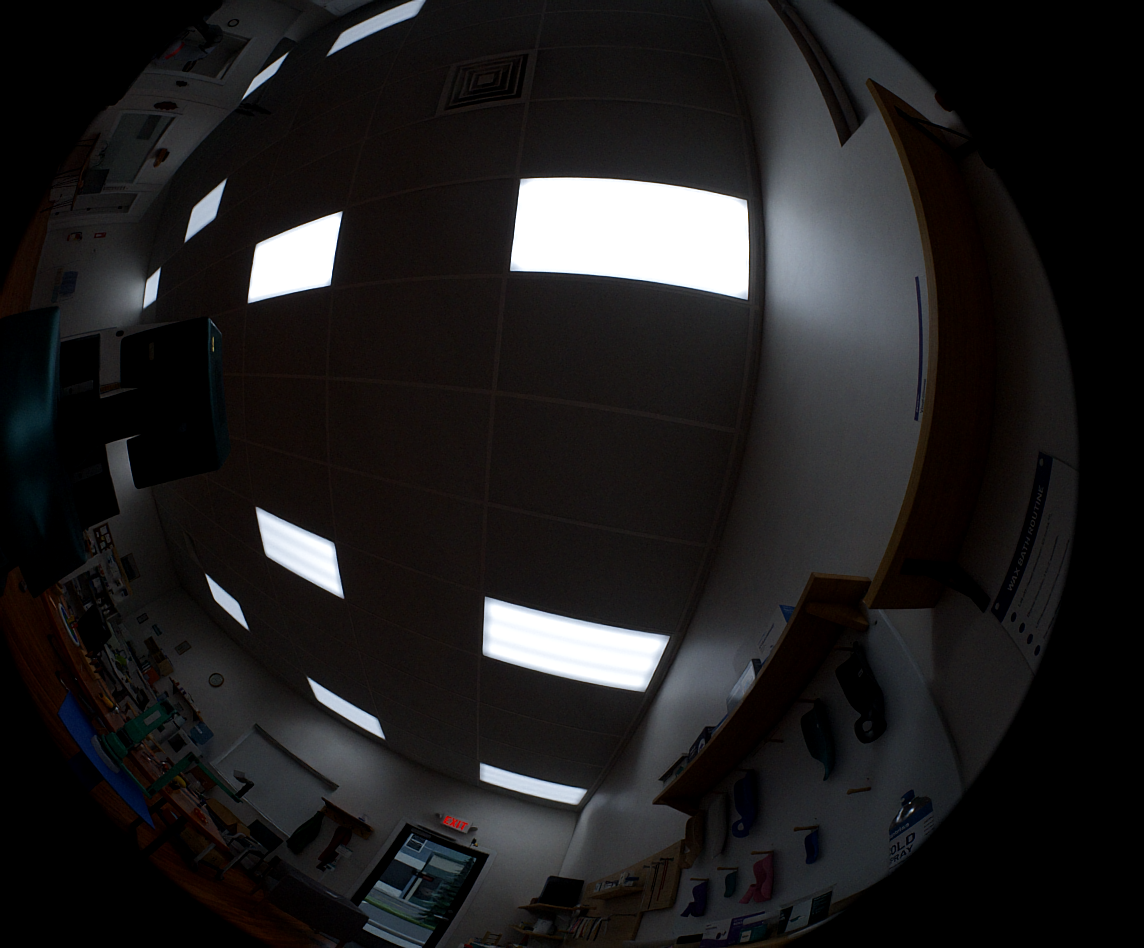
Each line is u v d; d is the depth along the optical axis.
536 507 1.977
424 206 1.726
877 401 0.535
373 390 2.107
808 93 0.411
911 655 0.264
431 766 3.296
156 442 0.168
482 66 1.340
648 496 1.785
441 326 1.882
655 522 1.805
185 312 2.760
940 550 0.243
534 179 1.524
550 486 1.924
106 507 0.189
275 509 2.742
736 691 0.705
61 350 0.105
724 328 1.478
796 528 0.899
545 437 1.868
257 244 2.161
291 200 1.970
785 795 0.375
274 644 3.619
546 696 2.339
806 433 0.924
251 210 2.121
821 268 0.766
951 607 0.210
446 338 1.891
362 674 3.009
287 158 1.888
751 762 0.597
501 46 1.237
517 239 1.642
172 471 0.182
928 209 0.141
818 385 0.853
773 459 1.190
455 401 1.964
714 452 1.635
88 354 0.148
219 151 2.132
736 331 1.463
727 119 1.098
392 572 2.432
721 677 1.128
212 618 4.561
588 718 2.296
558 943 0.557
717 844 0.426
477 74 1.362
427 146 1.610
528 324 1.750
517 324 1.765
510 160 1.527
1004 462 0.141
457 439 2.016
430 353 1.939
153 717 0.564
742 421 1.558
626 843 1.077
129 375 0.143
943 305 0.181
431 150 1.612
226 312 2.450
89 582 1.820
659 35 0.936
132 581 3.709
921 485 0.248
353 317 2.032
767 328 1.339
